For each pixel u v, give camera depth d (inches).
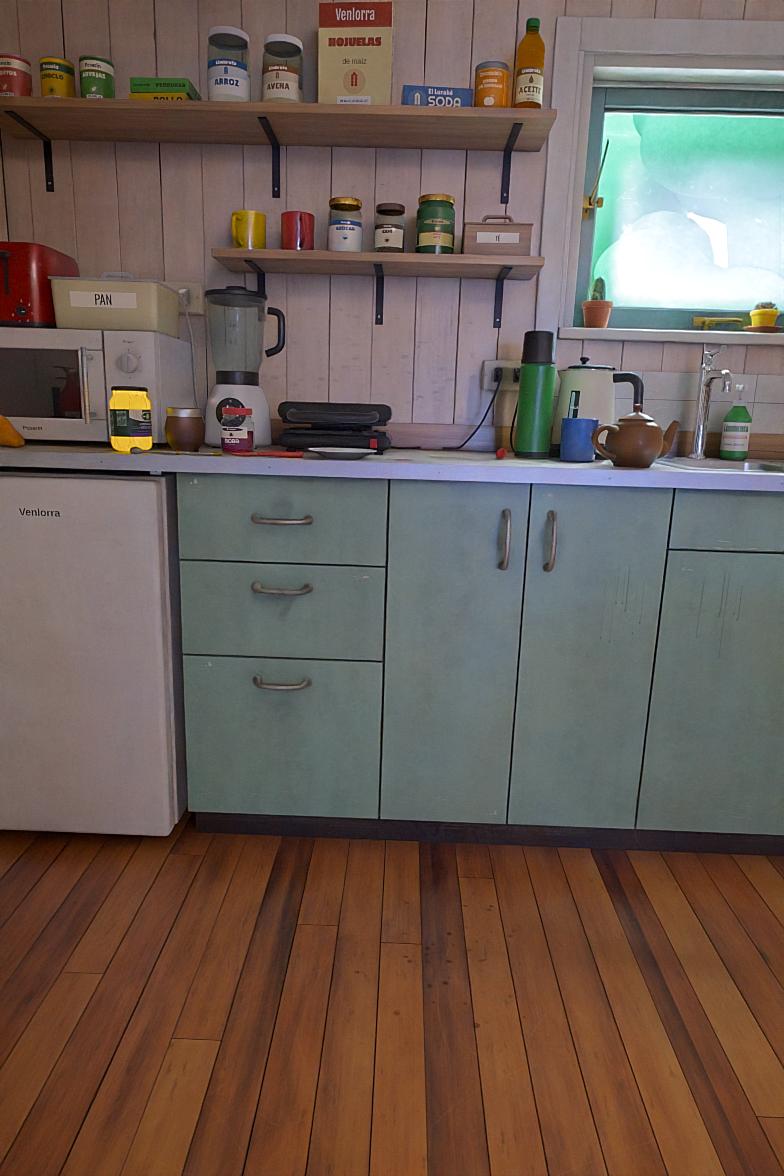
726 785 65.15
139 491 59.59
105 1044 46.88
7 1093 43.37
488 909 60.74
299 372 78.52
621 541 60.52
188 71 72.38
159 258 76.33
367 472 58.72
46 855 66.15
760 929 59.35
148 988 51.47
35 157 74.44
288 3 70.86
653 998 51.97
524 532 60.55
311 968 53.77
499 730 64.52
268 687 62.31
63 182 74.92
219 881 63.26
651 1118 43.04
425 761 65.35
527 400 68.17
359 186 74.31
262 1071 45.31
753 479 58.09
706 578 61.04
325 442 67.36
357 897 61.75
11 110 66.66
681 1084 45.30
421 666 63.37
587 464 63.39
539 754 64.93
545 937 57.85
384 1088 44.43
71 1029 47.93
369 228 75.17
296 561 61.57
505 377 76.73
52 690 63.65
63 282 64.31
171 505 63.93
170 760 66.16
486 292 76.28
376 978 53.01
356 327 77.35
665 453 62.14
